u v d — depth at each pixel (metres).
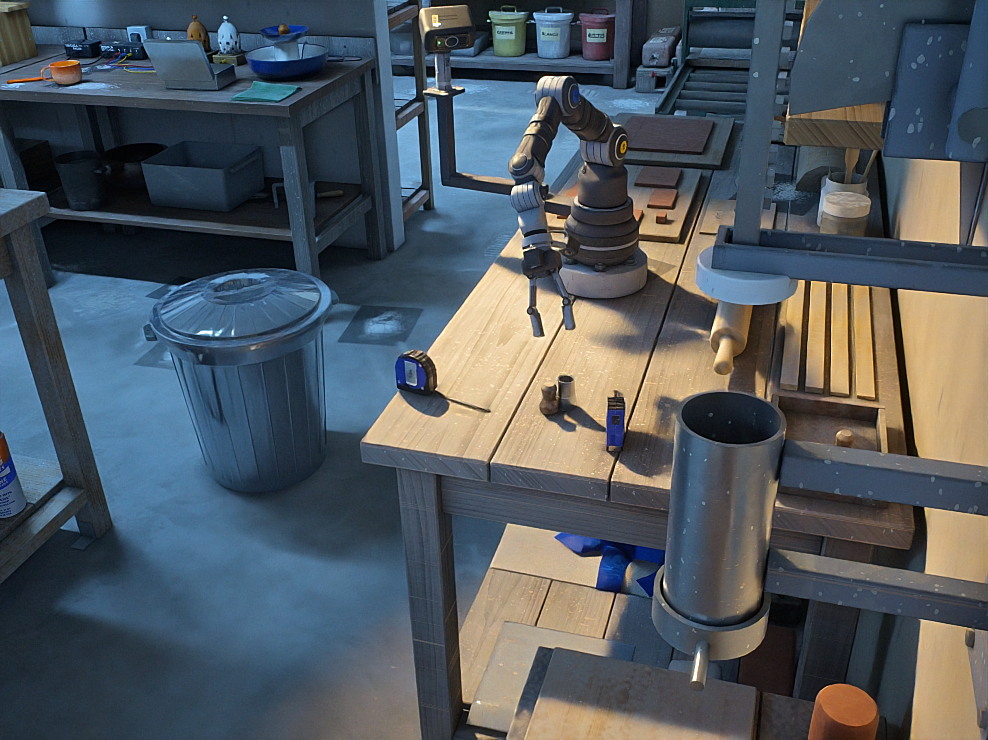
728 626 0.812
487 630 1.848
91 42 3.794
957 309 1.158
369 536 2.487
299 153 3.237
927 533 1.166
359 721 1.981
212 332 2.388
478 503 1.418
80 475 2.408
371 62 3.653
